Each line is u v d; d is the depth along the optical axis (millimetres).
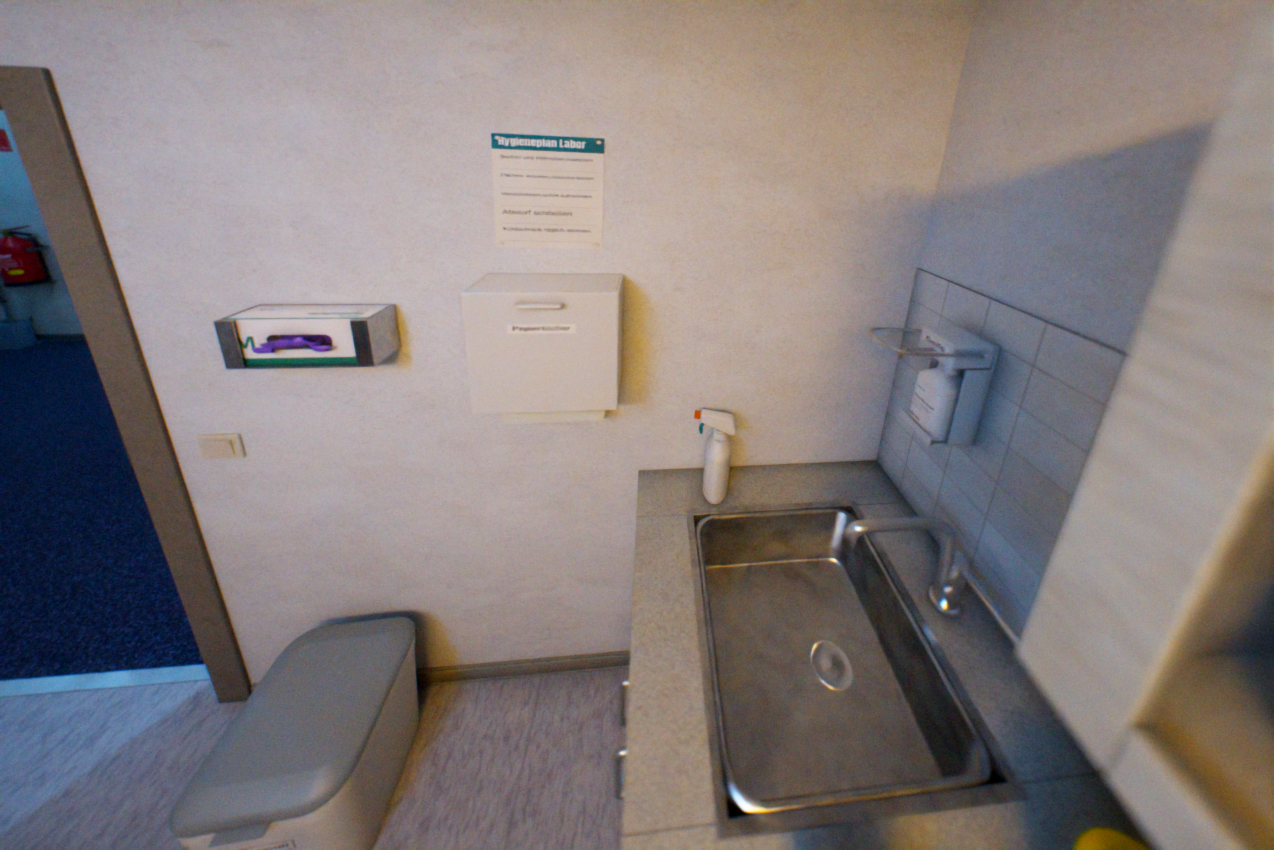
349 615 996
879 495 907
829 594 819
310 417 849
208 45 662
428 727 987
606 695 1056
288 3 657
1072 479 551
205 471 860
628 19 708
